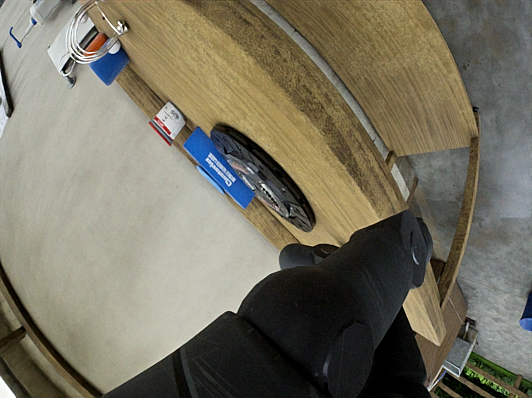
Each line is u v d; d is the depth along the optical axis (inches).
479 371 40.90
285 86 5.37
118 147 24.43
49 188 20.43
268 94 5.93
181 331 27.86
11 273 15.58
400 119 27.17
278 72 5.30
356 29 21.14
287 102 5.55
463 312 45.86
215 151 20.01
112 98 23.51
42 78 17.46
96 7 9.05
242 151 11.47
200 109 13.47
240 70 5.86
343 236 11.28
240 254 29.99
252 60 5.11
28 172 18.22
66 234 21.89
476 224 28.40
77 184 22.46
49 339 18.95
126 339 25.13
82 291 22.79
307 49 31.65
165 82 14.55
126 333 25.17
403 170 39.27
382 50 20.62
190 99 13.24
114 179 24.49
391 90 24.63
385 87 25.21
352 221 8.54
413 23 13.64
